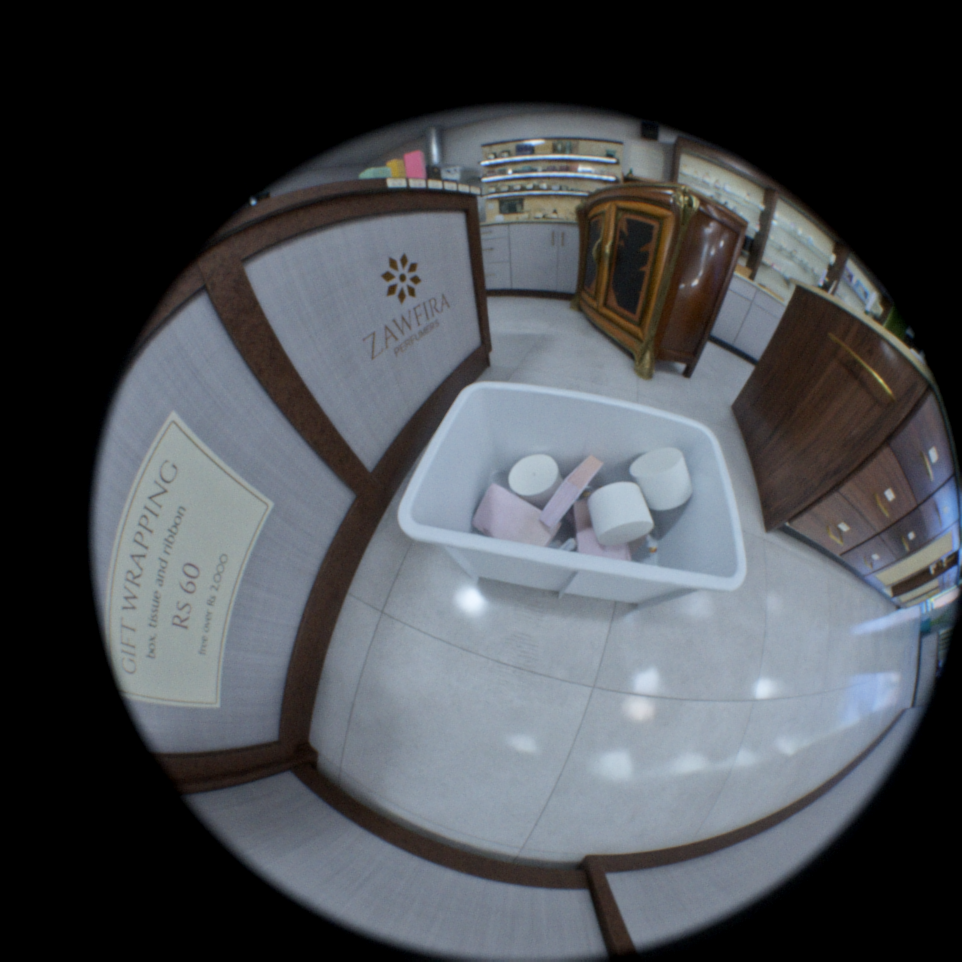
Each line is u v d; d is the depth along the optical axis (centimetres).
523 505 61.9
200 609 15.8
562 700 52.0
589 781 41.6
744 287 78.7
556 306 157.6
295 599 42.0
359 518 59.2
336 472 46.9
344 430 46.3
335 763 39.0
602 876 17.3
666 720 47.5
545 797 39.9
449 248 40.5
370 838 19.0
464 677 54.5
